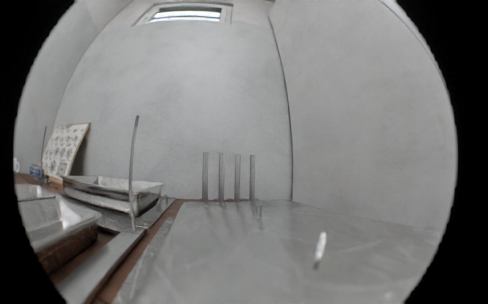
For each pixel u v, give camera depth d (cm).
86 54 37.2
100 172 41.4
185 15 71.7
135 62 49.4
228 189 55.4
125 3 40.5
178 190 50.5
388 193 17.8
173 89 53.8
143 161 48.0
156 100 51.5
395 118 15.9
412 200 10.0
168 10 67.3
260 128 61.8
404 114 12.8
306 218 13.9
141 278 7.0
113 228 13.2
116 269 6.8
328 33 30.4
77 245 5.2
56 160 23.7
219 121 57.5
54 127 29.5
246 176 57.8
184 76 55.6
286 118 66.3
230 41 64.4
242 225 13.1
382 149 20.8
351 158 31.3
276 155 62.3
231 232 11.3
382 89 18.0
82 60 36.3
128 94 47.9
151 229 19.0
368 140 25.3
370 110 23.6
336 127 37.1
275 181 60.8
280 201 24.6
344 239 7.2
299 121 57.3
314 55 42.0
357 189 28.1
